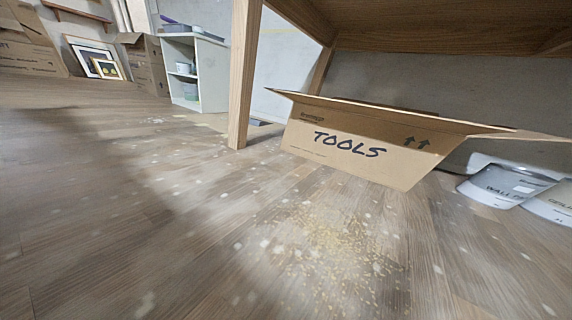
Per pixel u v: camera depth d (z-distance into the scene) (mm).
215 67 1173
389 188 605
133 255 269
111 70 2415
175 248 289
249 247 311
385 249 352
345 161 660
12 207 316
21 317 190
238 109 607
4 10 1631
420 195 590
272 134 1035
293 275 275
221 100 1363
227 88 1343
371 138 570
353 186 580
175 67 1343
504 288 309
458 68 721
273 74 1235
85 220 313
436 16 569
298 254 312
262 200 441
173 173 495
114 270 246
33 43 1879
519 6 457
